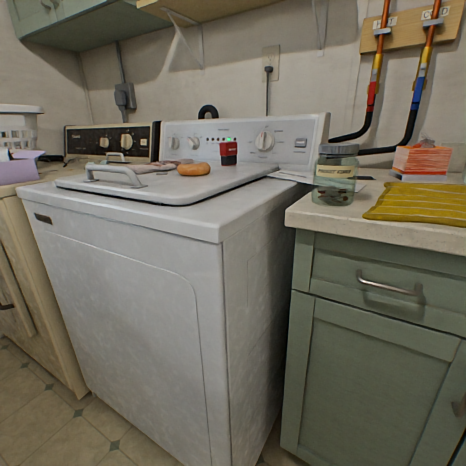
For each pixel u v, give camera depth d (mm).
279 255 669
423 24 716
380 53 785
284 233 670
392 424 603
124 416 1007
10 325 1206
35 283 864
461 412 466
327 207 522
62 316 915
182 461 805
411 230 419
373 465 676
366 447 667
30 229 822
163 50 1233
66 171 995
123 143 1231
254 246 531
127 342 711
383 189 648
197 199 517
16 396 1144
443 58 765
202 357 552
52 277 837
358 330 557
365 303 528
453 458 551
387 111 876
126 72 1393
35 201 715
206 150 1030
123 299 639
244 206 492
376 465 670
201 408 625
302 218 508
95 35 1248
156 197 515
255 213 506
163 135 1135
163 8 938
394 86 844
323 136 819
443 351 482
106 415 1056
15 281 916
